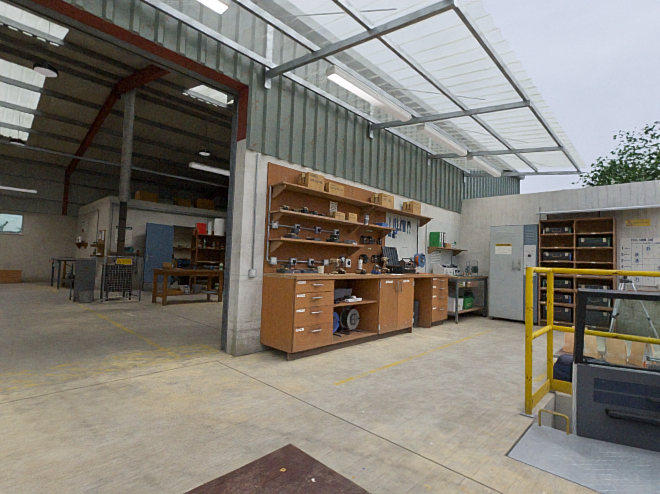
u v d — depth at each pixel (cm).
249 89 381.5
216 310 681.5
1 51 701.8
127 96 795.7
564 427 283.6
